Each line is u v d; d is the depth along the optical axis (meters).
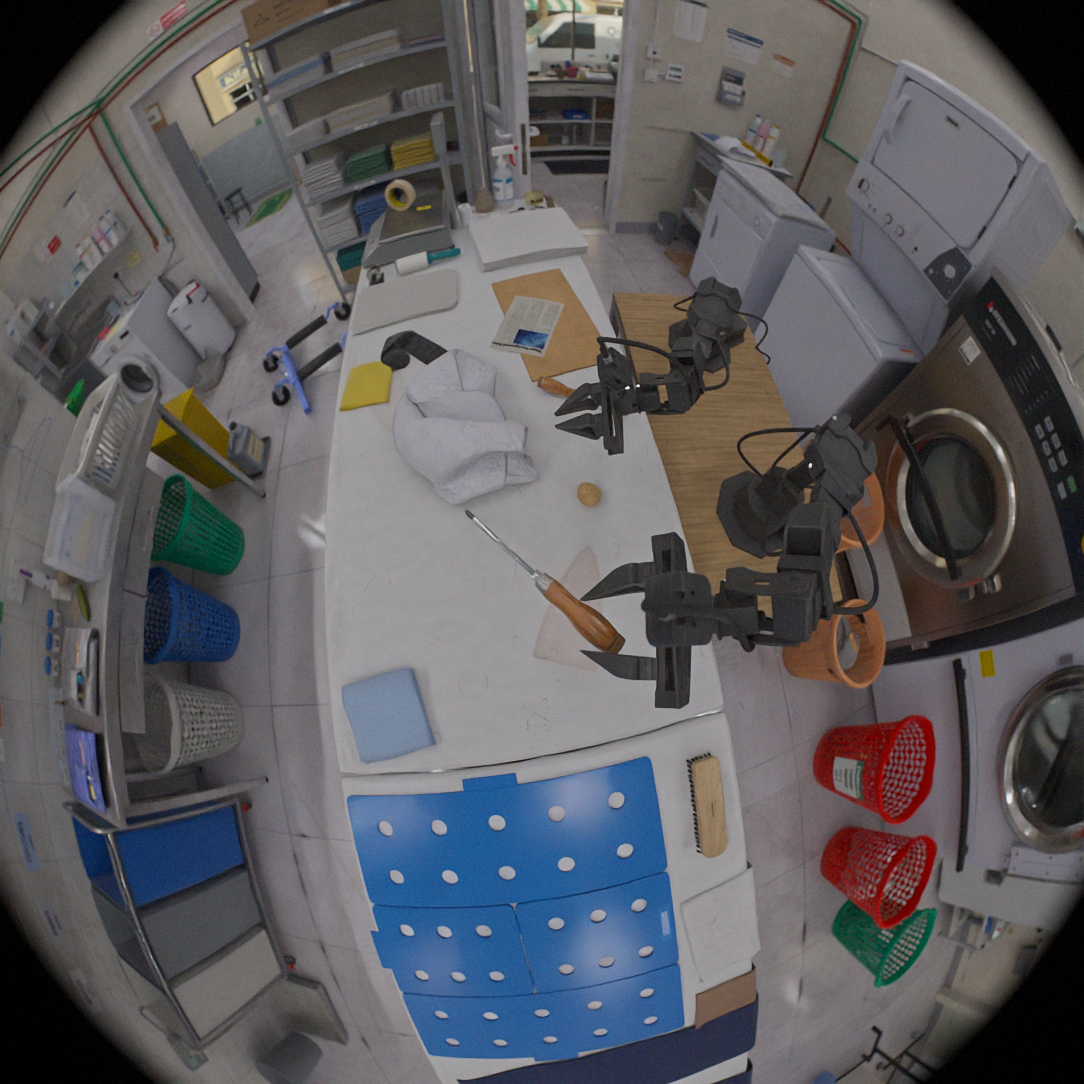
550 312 0.925
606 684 0.632
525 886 0.502
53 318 0.901
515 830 0.541
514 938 0.461
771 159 1.498
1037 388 0.337
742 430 0.903
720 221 1.656
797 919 0.955
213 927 0.607
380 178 1.470
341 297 2.113
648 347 0.431
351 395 0.840
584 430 0.600
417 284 0.982
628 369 0.490
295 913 1.009
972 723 0.665
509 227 1.044
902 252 0.782
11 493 0.401
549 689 0.632
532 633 0.666
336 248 1.778
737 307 0.616
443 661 0.650
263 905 0.927
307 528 1.656
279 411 1.917
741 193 1.385
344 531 0.736
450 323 0.931
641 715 0.612
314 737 1.333
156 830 0.620
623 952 0.442
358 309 0.958
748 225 1.454
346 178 1.486
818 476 0.395
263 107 0.814
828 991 0.689
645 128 1.638
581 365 0.858
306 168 1.304
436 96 1.144
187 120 1.681
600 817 0.546
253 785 1.136
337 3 0.526
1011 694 0.500
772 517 0.733
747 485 0.770
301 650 1.461
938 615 0.852
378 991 0.882
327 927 1.003
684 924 0.459
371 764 0.583
